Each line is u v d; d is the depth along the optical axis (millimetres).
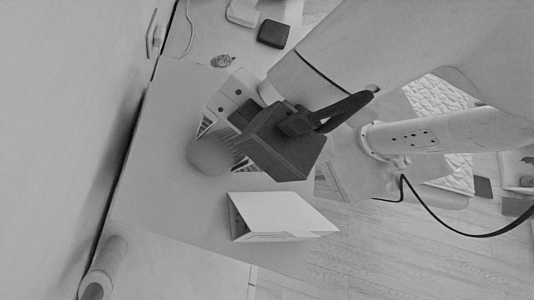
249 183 278
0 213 122
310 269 1130
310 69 129
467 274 1115
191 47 610
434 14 87
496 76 93
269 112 116
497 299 1084
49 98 139
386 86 113
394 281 1111
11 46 98
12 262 149
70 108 171
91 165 271
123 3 224
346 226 1183
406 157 467
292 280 1117
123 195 276
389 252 1146
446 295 1091
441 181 805
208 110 221
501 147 320
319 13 1552
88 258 423
